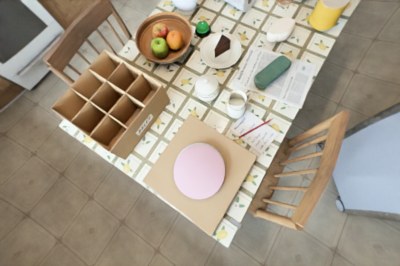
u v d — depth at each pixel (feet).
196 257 4.497
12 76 5.602
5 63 5.404
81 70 6.346
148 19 3.178
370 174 3.438
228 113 2.747
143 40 3.199
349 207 4.131
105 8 3.217
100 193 5.123
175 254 4.553
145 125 2.708
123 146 2.531
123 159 2.691
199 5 3.466
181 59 3.160
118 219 4.893
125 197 5.035
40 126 5.865
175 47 3.064
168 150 2.606
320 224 4.477
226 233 2.358
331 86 5.432
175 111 2.896
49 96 6.152
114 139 2.837
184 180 2.418
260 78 2.767
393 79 5.337
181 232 4.677
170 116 2.879
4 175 5.503
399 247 4.312
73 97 2.787
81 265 4.675
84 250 4.759
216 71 3.037
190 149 2.528
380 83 5.335
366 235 4.371
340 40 5.829
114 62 3.047
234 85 2.937
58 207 5.115
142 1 7.006
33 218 5.096
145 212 4.883
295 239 4.431
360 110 5.165
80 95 2.693
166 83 3.060
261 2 3.353
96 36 6.712
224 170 2.412
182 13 3.424
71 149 5.562
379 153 3.193
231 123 2.769
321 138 2.583
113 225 4.862
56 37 5.966
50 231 4.963
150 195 4.992
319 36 3.053
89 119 2.760
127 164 2.719
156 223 4.785
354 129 3.538
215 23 3.311
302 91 2.789
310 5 3.239
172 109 2.910
